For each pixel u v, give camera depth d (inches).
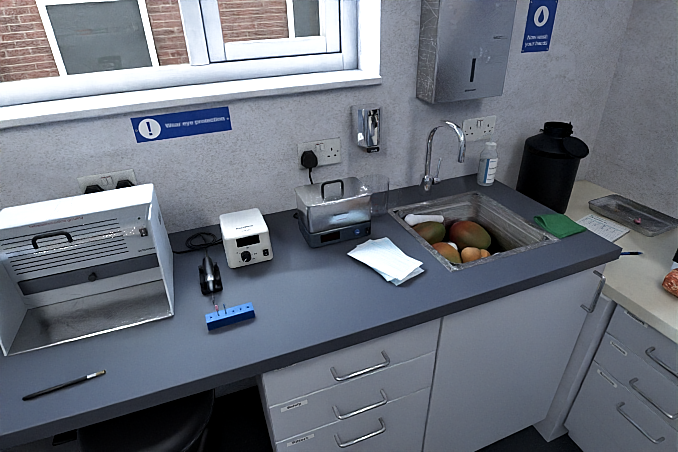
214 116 42.89
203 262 39.30
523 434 59.45
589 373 50.24
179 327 33.06
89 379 28.49
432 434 46.77
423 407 43.06
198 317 34.08
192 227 48.01
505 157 61.05
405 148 53.72
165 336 32.18
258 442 60.00
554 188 55.95
